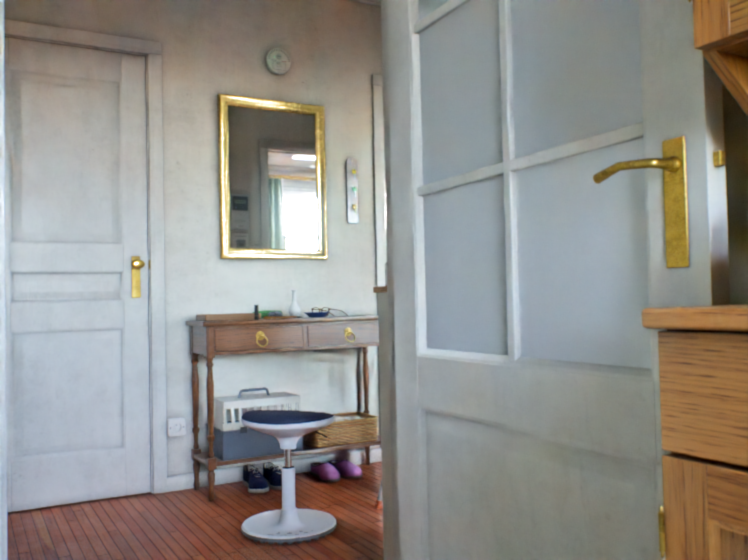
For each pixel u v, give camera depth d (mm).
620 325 1229
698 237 1070
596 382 1254
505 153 1484
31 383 3208
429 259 1770
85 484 3295
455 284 1670
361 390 3989
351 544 2649
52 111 3292
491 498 1529
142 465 3418
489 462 1535
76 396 3295
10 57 3214
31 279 3226
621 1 1223
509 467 1475
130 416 3400
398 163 1867
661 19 1128
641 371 1179
